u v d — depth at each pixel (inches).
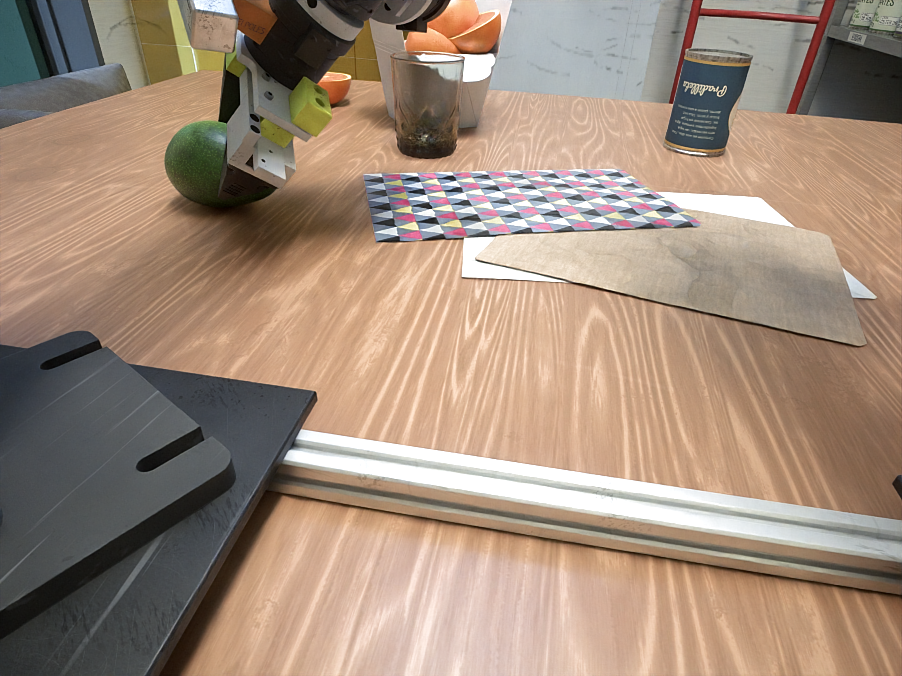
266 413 9.10
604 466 9.83
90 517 6.84
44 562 6.30
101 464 7.55
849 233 19.33
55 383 8.90
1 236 16.59
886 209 21.58
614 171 23.85
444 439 10.24
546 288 15.14
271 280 14.93
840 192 23.06
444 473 8.68
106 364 9.36
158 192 20.02
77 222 17.61
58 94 59.64
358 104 33.09
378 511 8.85
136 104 31.29
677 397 11.49
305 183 21.33
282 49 14.68
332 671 6.83
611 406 11.18
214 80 37.84
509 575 8.01
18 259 15.41
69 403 8.53
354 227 18.04
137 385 8.94
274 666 6.85
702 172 24.51
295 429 8.89
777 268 16.53
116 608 6.30
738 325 13.94
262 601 7.54
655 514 8.00
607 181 22.75
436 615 7.48
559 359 12.44
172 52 82.25
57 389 8.78
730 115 25.71
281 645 7.06
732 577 8.10
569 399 11.31
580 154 26.05
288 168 15.11
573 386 11.67
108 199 19.31
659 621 7.51
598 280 15.37
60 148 24.03
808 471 9.90
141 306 13.61
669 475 9.71
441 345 12.72
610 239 17.79
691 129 26.09
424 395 11.24
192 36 12.61
